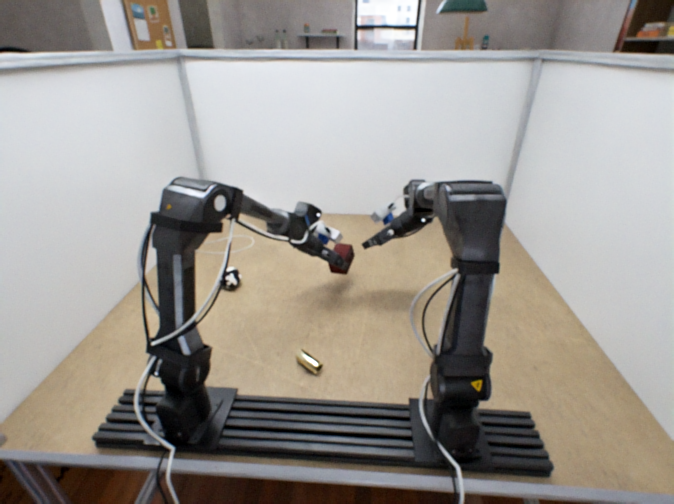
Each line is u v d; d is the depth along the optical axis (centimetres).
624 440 68.5
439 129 138.2
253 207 67.5
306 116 139.0
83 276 90.3
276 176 151.6
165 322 58.1
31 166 75.4
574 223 101.7
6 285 71.1
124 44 235.1
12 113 71.2
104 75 95.3
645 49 285.8
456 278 50.8
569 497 64.7
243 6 447.3
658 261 72.9
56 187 81.6
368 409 70.4
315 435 65.6
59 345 84.0
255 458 65.1
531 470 62.3
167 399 61.3
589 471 63.5
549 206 115.5
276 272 117.6
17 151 72.4
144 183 113.9
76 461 67.4
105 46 224.5
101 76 94.3
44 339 80.0
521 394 77.1
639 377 76.8
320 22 451.5
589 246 94.7
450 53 124.4
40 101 77.1
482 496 135.7
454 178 147.2
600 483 61.8
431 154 143.0
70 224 85.8
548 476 62.3
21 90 72.9
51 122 79.9
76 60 83.6
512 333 93.2
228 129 143.4
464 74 128.6
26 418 72.2
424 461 61.1
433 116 136.1
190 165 143.5
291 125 141.0
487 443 63.9
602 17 354.9
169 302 56.6
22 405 74.8
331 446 63.9
